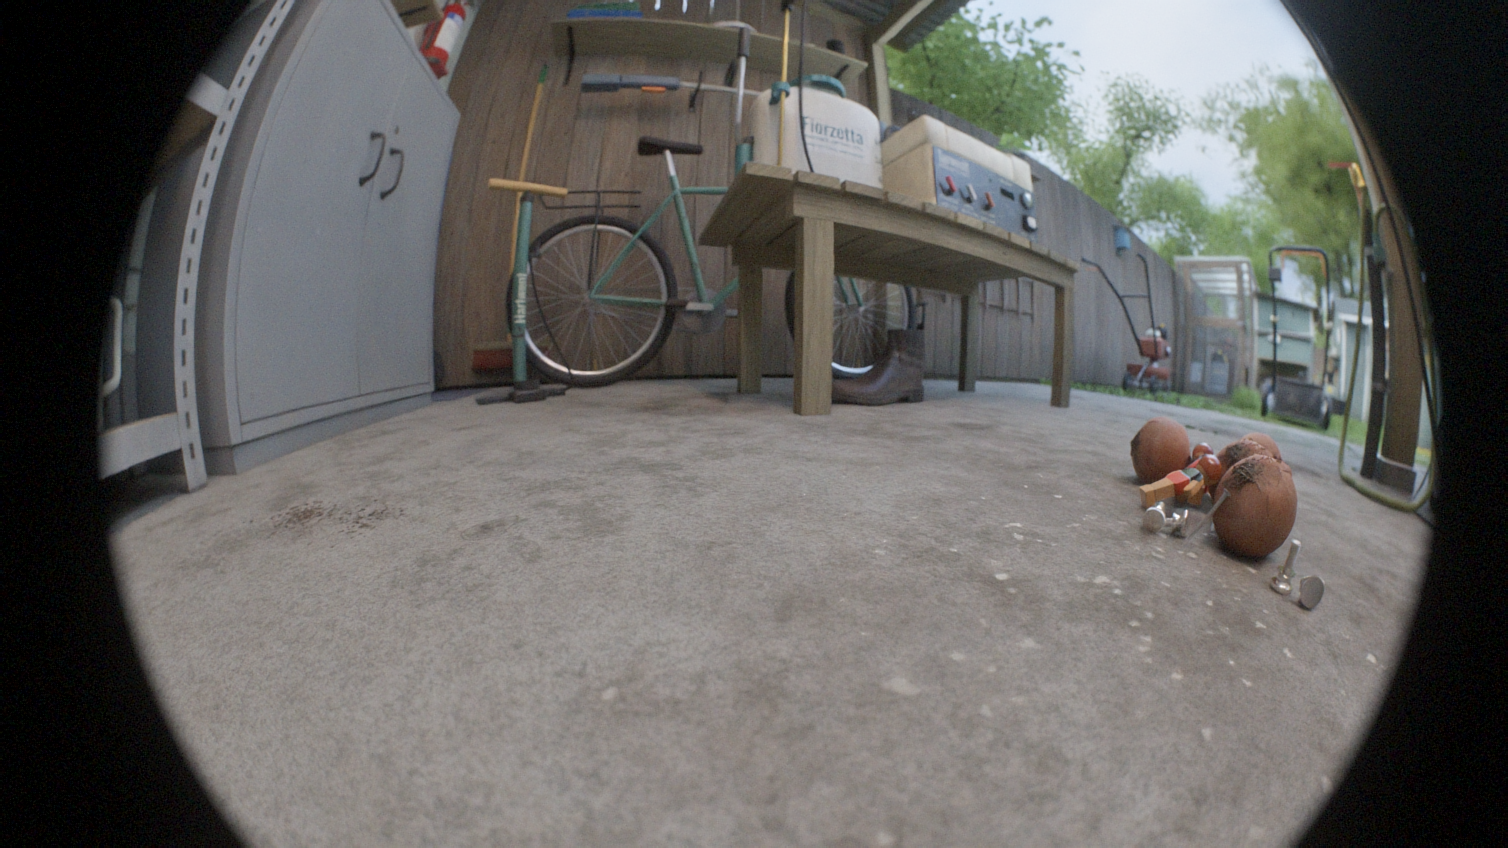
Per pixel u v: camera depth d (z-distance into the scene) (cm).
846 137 82.6
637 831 6.1
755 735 9.8
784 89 71.0
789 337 181.7
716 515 27.1
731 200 71.3
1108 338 288.3
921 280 123.9
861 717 10.4
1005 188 92.4
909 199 69.2
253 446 23.8
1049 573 17.7
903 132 89.8
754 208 76.0
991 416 76.9
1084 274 261.6
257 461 24.5
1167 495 22.8
